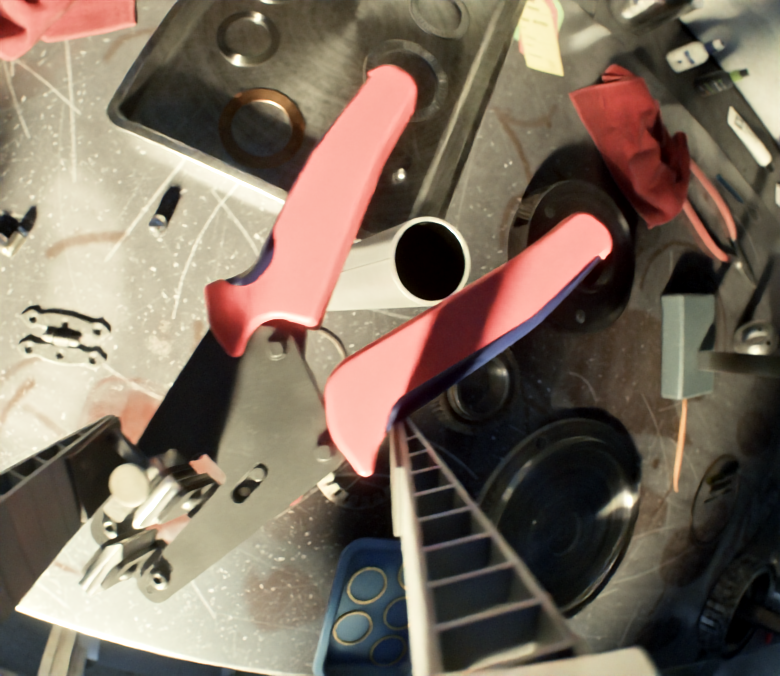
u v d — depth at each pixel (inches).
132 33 14.38
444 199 17.90
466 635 2.52
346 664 18.88
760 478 32.65
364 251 9.49
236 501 5.63
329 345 18.13
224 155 16.04
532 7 21.01
